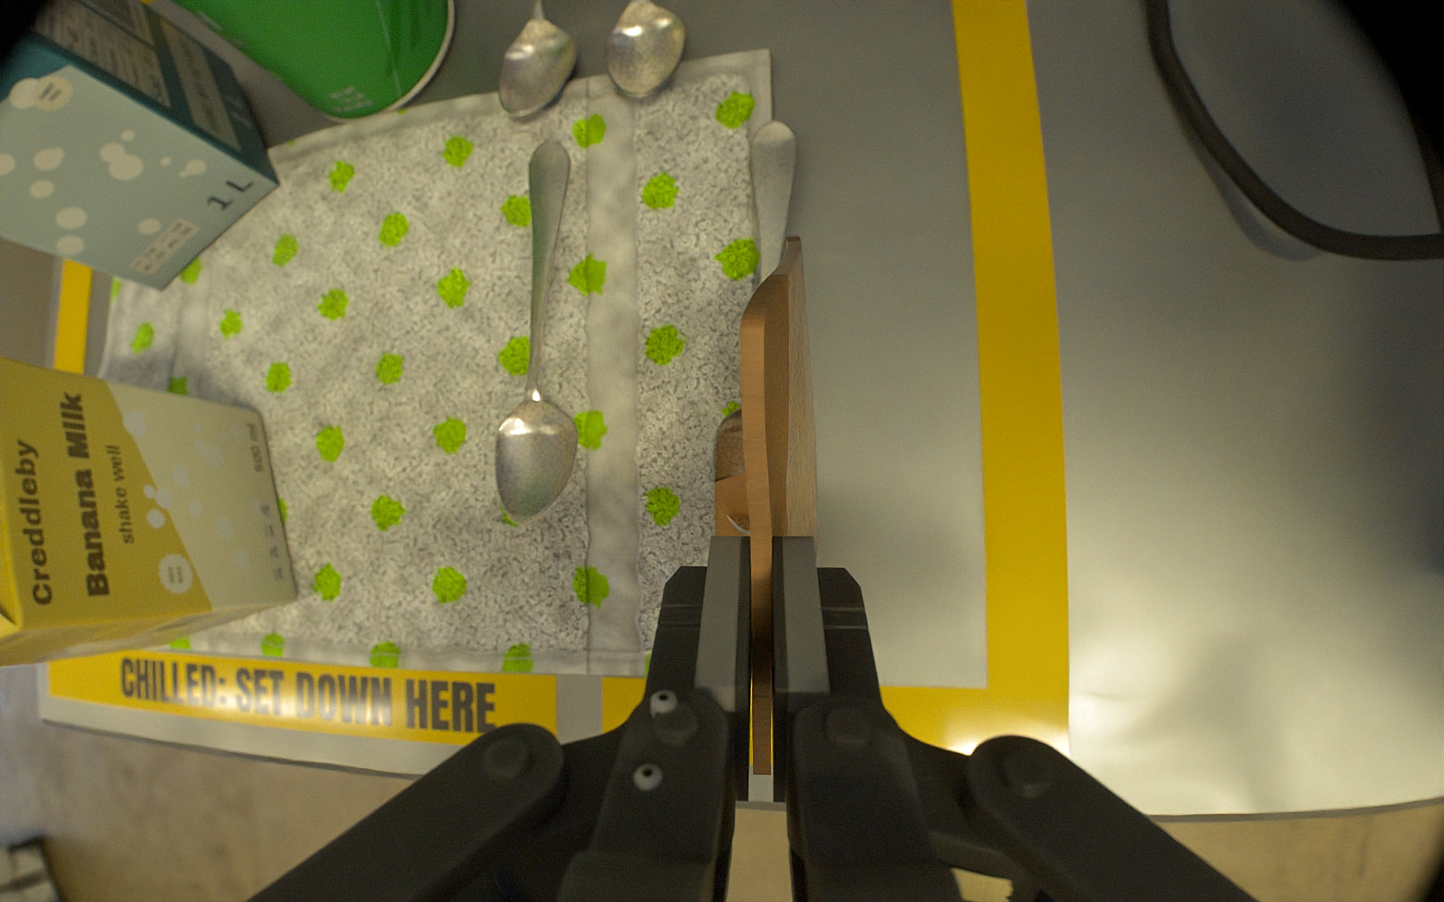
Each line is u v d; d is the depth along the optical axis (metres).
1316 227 0.155
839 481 0.204
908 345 0.201
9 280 0.662
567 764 0.084
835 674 0.094
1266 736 0.175
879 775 0.074
